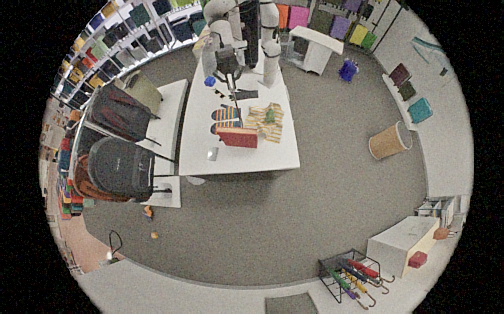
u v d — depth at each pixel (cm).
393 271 66.5
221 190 160.9
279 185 161.1
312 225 148.3
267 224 150.6
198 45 97.1
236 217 153.1
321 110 184.8
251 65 89.3
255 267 136.9
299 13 171.6
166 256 137.7
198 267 135.8
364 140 172.9
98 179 26.2
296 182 161.4
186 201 157.8
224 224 151.2
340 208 151.5
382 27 140.7
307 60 176.7
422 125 150.6
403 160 163.1
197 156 77.7
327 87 196.6
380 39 162.2
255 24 51.3
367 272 78.8
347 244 138.4
